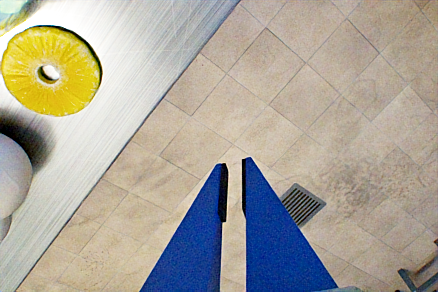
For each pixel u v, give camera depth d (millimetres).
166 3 292
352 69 1315
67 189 362
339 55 1278
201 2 296
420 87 1408
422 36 1297
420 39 1302
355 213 1698
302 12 1178
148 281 108
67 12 281
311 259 99
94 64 296
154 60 313
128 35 299
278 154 1446
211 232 120
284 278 96
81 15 284
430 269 2054
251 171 146
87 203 1401
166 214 1498
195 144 1355
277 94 1312
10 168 284
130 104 329
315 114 1383
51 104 306
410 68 1356
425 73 1379
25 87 294
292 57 1251
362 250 1847
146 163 1359
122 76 315
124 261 1589
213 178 149
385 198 1685
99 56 303
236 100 1295
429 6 1244
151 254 1596
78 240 1485
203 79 1234
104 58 304
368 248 1848
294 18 1183
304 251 102
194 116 1297
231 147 1390
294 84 1304
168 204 1473
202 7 298
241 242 1657
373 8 1212
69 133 332
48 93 300
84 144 341
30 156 337
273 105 1332
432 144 1570
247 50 1210
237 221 1587
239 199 1526
